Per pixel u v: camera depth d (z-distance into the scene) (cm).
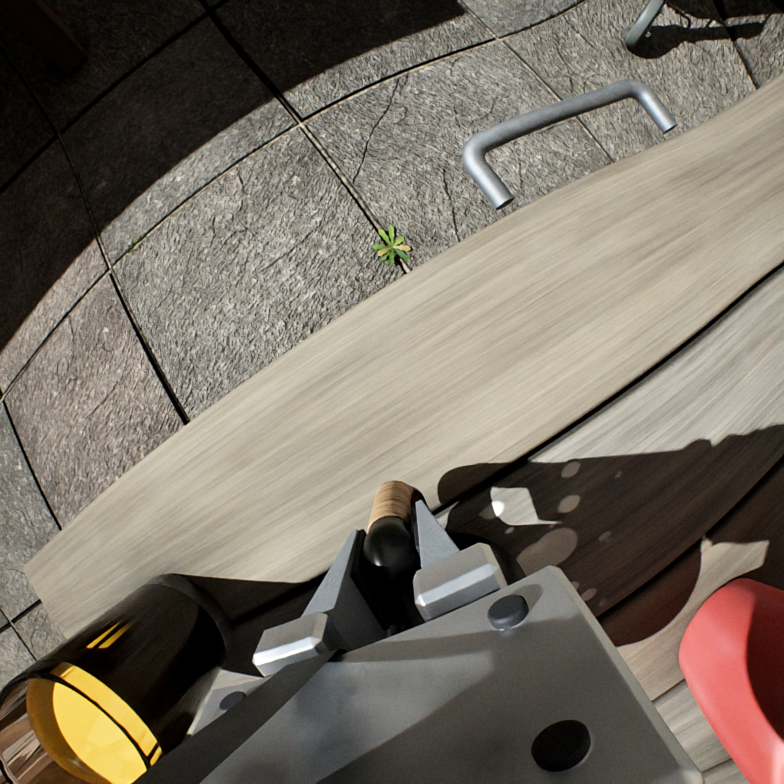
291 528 22.0
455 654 5.8
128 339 76.8
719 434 20.2
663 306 19.7
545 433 20.8
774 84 17.5
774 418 19.8
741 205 18.5
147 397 77.7
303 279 73.9
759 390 19.7
